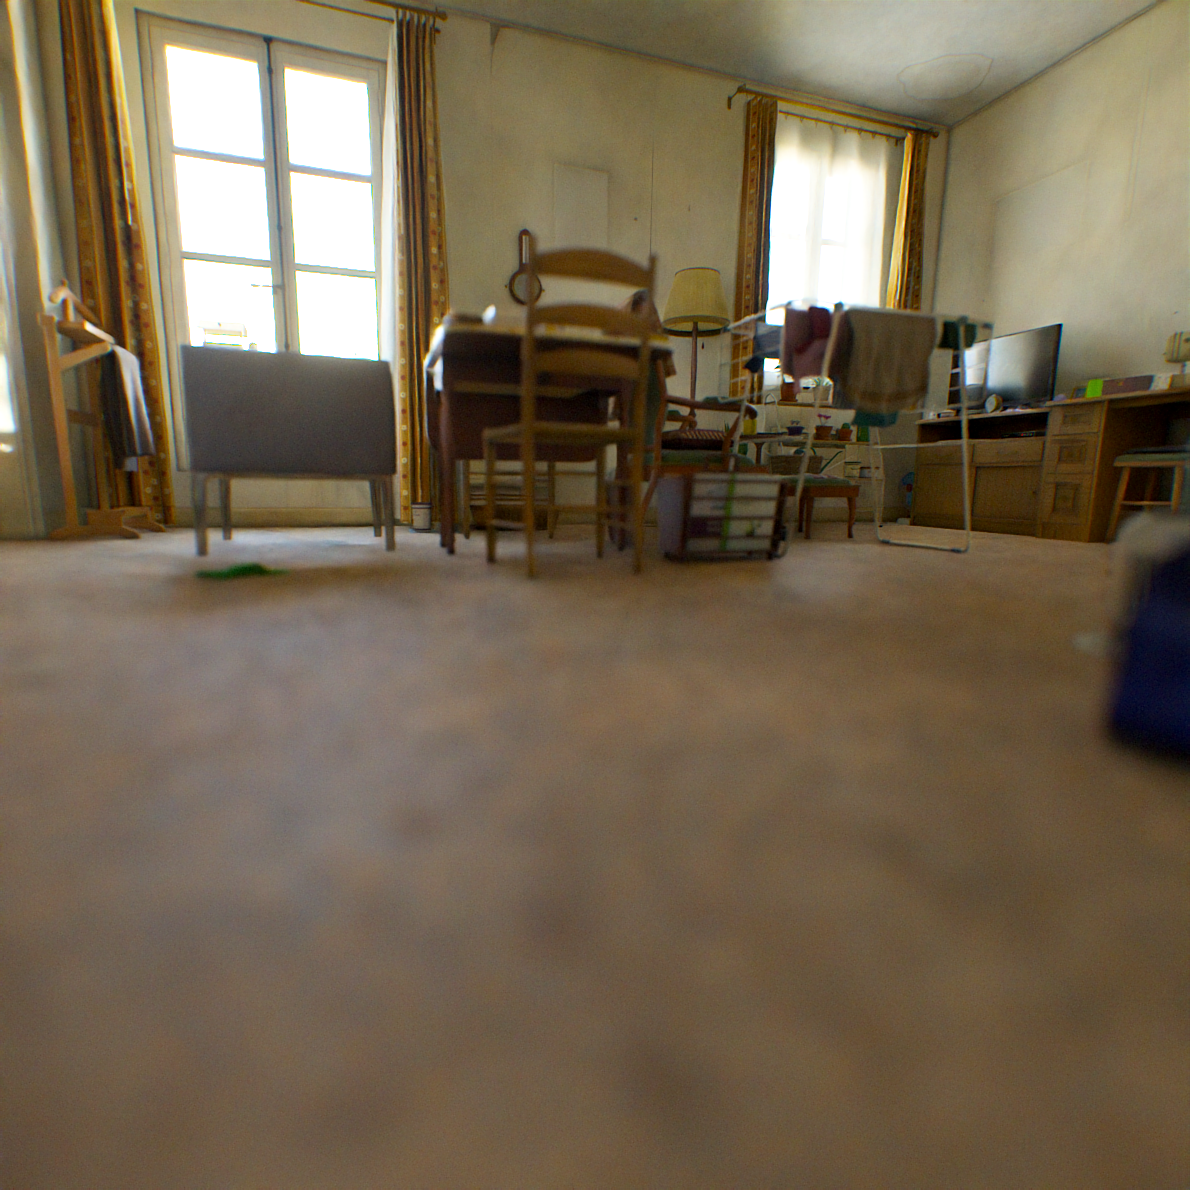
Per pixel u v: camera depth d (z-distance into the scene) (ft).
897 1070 1.060
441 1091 1.012
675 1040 1.111
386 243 11.975
